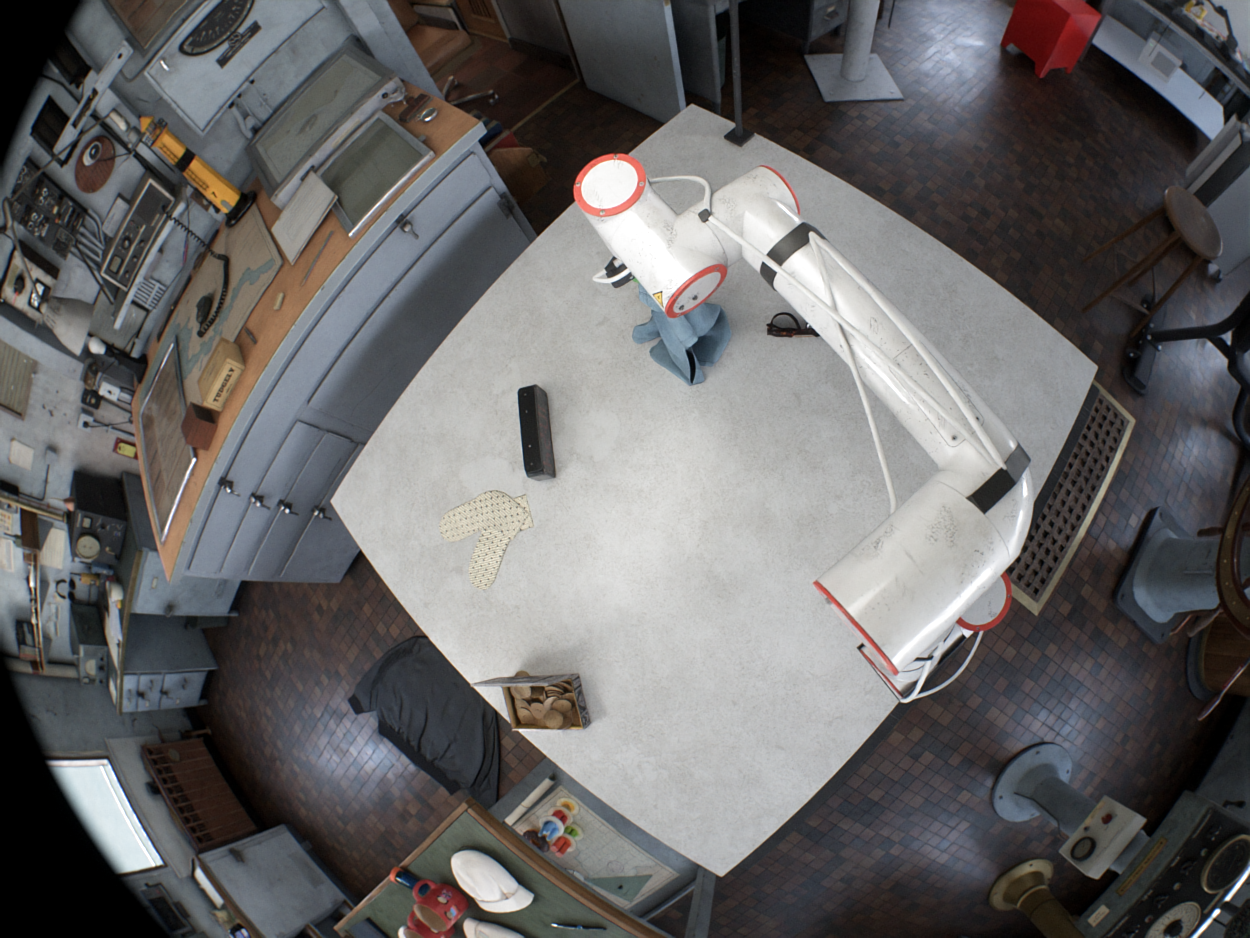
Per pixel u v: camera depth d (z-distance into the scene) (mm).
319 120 999
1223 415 1754
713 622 915
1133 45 2296
